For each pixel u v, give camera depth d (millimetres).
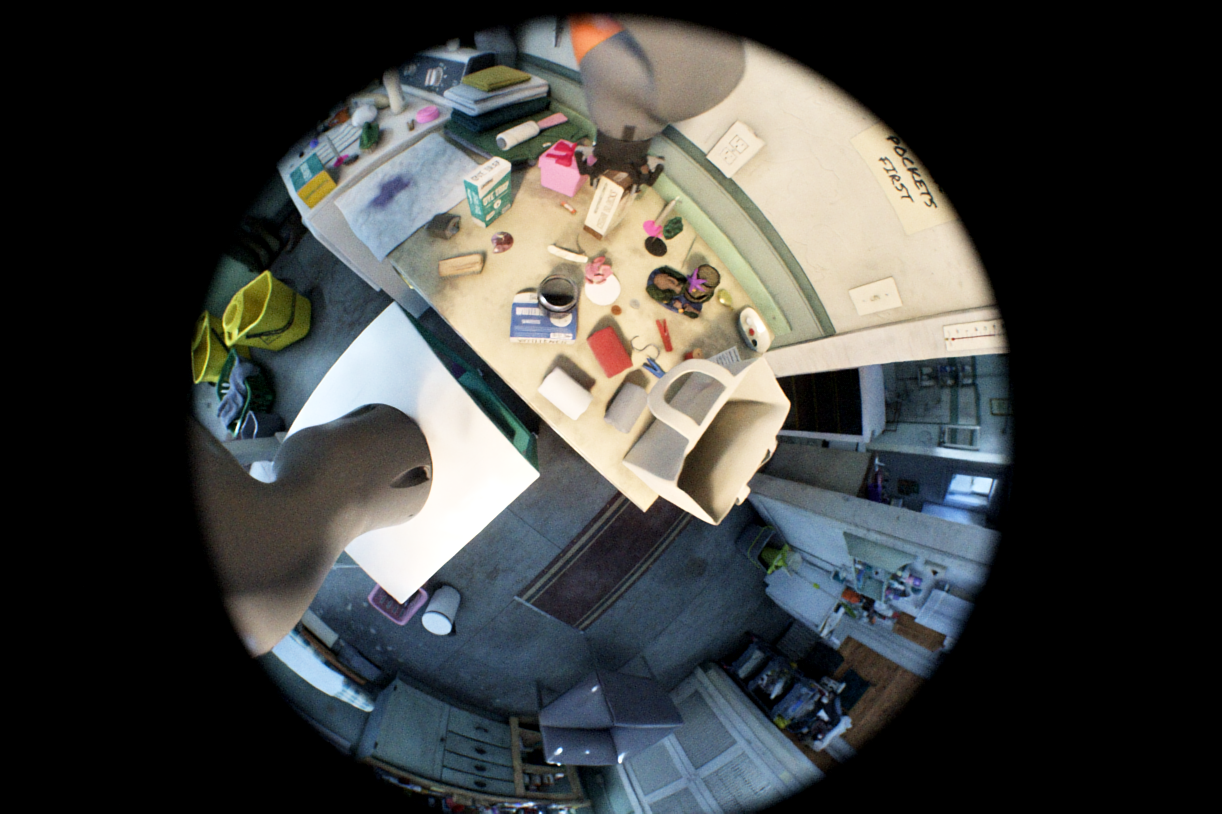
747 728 972
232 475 61
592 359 478
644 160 238
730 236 488
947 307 163
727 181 361
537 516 1352
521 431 1100
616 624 1530
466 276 403
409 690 956
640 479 518
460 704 1182
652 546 1553
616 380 493
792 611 1498
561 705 1058
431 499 398
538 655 1385
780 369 688
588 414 482
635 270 493
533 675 1380
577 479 1403
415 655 1132
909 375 1665
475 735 938
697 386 480
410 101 246
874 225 206
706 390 442
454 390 403
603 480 1443
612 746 924
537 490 1346
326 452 185
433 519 400
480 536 1269
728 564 1773
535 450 719
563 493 1385
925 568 460
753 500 1708
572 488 1398
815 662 1584
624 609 1537
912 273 199
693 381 505
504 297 427
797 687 1118
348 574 1015
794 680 1396
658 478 353
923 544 472
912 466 1407
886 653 991
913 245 162
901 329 282
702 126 276
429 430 394
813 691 1006
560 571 1397
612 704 916
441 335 1163
